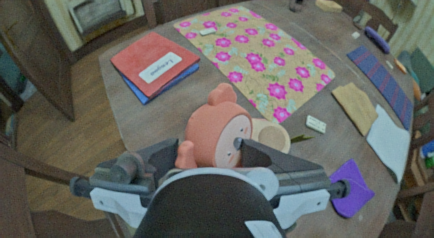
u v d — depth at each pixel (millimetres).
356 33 598
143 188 79
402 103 391
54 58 1116
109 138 1117
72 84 1391
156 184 93
